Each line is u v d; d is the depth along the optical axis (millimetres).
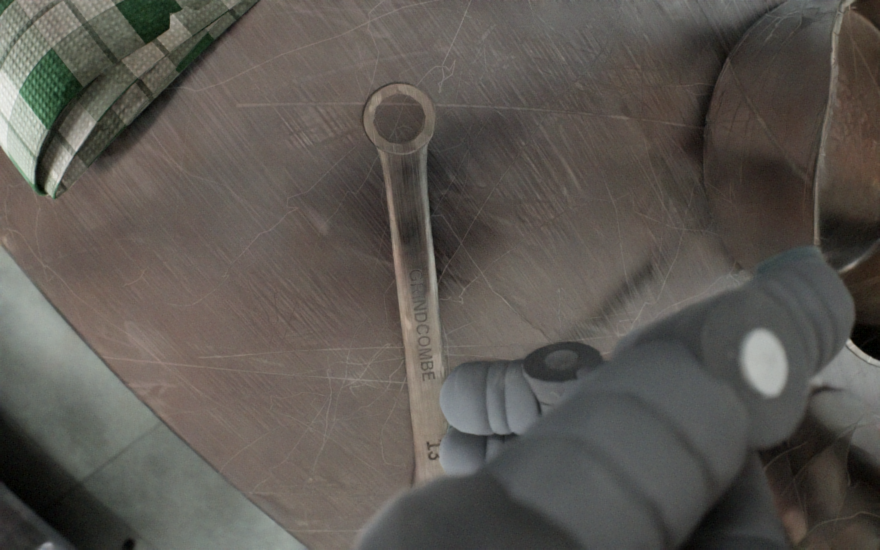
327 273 178
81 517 1248
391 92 152
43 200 160
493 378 96
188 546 1298
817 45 113
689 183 177
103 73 127
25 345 1072
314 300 181
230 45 151
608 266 185
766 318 52
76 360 1095
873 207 185
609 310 191
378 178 169
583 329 192
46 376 1102
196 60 152
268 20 150
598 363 91
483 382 96
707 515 53
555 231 179
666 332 55
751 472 58
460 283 183
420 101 153
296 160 165
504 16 155
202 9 137
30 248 165
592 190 176
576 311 190
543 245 181
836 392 211
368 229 174
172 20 134
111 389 1125
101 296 174
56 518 1246
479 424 96
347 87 159
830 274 61
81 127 130
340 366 189
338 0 150
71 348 1084
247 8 146
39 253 166
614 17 157
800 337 54
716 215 172
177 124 158
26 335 1065
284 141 163
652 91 166
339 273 178
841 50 163
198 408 191
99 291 173
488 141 168
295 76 156
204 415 192
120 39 125
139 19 129
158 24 132
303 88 158
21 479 1196
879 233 189
